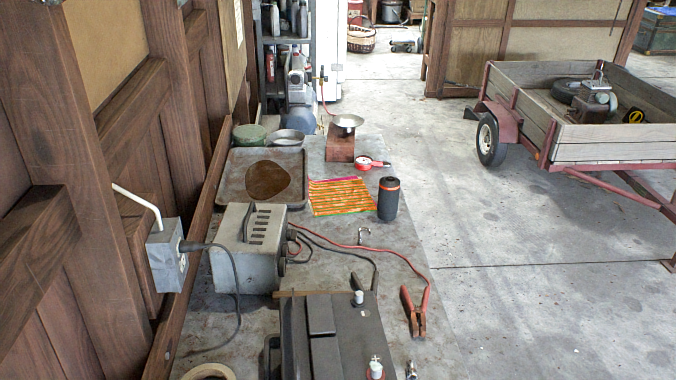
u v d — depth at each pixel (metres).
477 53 4.532
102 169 0.675
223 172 1.532
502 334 2.170
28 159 0.635
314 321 0.794
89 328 0.807
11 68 0.571
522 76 3.846
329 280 1.149
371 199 1.455
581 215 3.011
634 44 6.451
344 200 1.447
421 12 7.360
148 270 0.864
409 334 1.011
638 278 2.513
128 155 0.900
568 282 2.476
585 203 3.133
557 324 2.228
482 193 3.216
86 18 0.820
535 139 2.990
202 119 1.810
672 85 5.225
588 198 3.187
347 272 1.175
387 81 5.158
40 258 0.591
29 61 0.568
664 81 5.339
